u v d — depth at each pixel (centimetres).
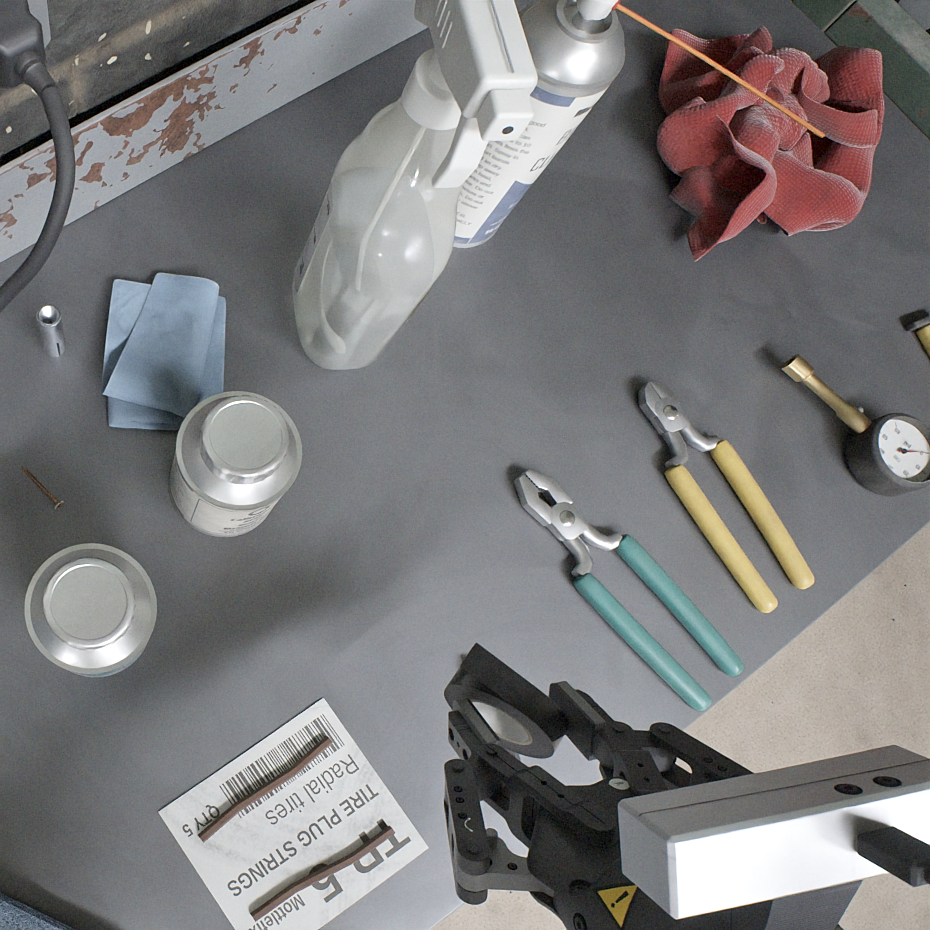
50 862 47.3
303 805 48.0
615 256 57.0
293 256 56.8
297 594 51.1
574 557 51.3
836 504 52.6
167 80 49.6
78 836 47.7
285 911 46.6
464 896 30.6
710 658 50.2
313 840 47.6
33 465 53.1
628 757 32.5
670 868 20.1
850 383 54.8
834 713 136.5
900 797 19.8
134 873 47.2
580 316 55.8
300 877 47.1
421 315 55.7
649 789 30.7
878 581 142.2
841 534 52.1
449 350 55.1
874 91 54.4
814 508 52.6
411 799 48.2
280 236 57.1
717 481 53.0
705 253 55.0
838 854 20.0
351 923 46.5
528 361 55.0
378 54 61.0
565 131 45.1
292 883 46.7
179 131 54.9
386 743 49.0
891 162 59.3
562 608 50.9
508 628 50.6
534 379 54.6
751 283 56.6
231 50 50.3
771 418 54.1
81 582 40.9
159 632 50.5
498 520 52.3
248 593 51.1
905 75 63.8
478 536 52.0
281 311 55.7
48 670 50.0
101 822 47.9
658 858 20.5
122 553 43.8
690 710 49.4
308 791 48.2
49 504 52.5
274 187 58.1
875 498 52.8
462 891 30.6
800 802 20.3
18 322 55.5
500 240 57.2
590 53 40.4
